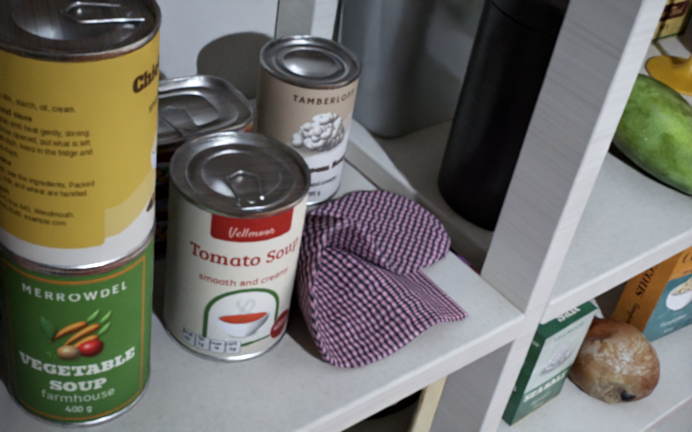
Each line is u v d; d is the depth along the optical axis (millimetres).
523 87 595
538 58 580
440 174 693
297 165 509
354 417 531
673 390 1026
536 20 568
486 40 606
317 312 567
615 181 744
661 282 1010
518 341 624
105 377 464
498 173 636
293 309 574
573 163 535
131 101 374
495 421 686
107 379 466
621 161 769
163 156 540
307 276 528
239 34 714
